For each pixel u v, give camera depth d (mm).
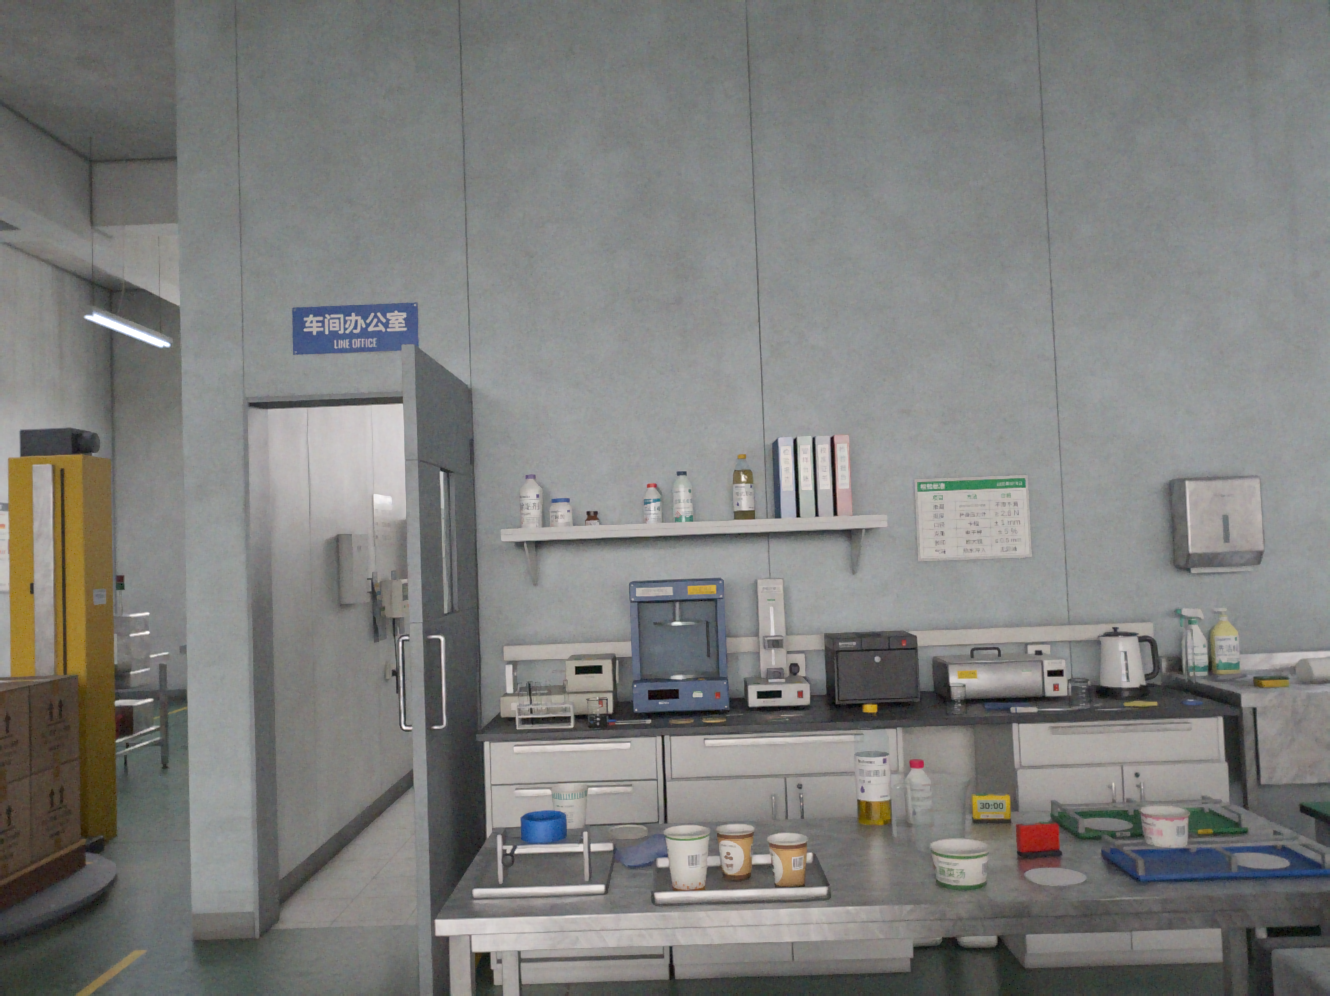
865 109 4451
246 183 4483
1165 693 4046
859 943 3738
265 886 4430
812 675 4363
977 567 4369
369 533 6375
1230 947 2575
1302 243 4399
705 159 4455
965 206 4428
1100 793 3744
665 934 2044
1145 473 4372
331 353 4446
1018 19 4456
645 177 4456
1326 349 4380
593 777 3794
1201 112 4427
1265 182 4411
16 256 10647
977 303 4412
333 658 5628
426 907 3410
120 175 8438
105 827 5974
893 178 4438
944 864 2097
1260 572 4349
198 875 4373
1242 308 4392
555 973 3791
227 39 4509
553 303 4441
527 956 3773
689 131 4460
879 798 2563
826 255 4430
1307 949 965
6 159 7366
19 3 6053
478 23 4494
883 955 3735
